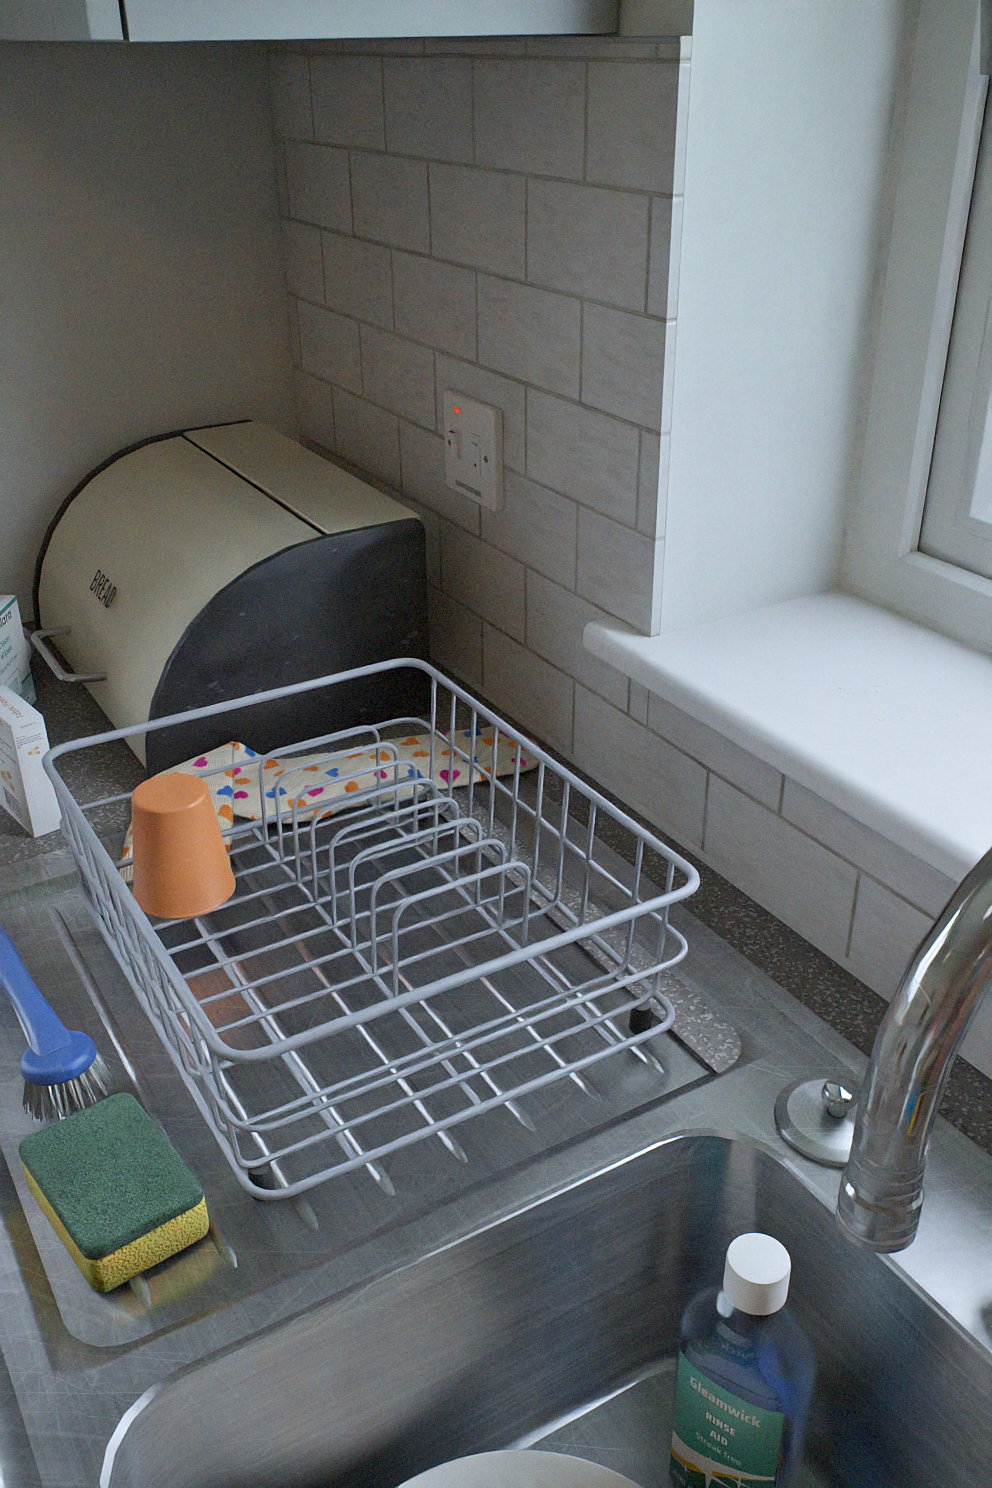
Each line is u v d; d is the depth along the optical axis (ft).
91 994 2.790
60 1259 2.198
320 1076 2.567
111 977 2.849
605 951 2.777
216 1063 2.126
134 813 2.834
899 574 3.244
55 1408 1.938
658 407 2.902
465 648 4.035
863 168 2.904
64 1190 2.184
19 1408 1.938
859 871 2.719
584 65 2.820
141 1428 1.955
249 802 3.386
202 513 3.793
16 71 3.849
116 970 2.870
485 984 2.812
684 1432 2.264
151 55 4.015
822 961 2.847
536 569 3.542
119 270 4.224
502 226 3.256
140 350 4.362
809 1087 2.467
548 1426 2.501
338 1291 2.112
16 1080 2.573
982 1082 2.518
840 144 2.845
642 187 2.758
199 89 4.125
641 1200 2.421
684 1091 2.496
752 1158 2.398
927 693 2.880
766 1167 2.382
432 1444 2.357
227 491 3.887
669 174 2.675
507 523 3.614
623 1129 2.412
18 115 3.898
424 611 3.724
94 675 3.744
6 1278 2.140
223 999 2.780
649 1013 2.637
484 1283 2.275
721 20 2.574
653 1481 2.410
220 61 4.123
